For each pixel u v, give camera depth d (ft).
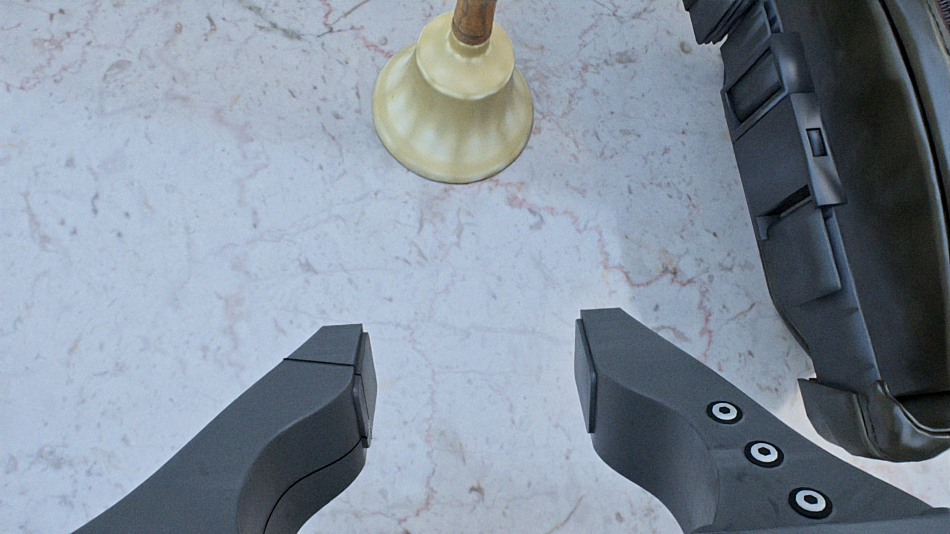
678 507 0.403
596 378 0.424
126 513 0.331
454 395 1.055
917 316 0.857
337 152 1.128
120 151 1.076
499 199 1.149
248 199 1.086
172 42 1.135
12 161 1.047
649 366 0.415
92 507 0.943
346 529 0.984
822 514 0.309
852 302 0.850
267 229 1.079
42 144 1.061
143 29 1.134
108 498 0.949
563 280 1.129
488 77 0.998
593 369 0.427
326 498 0.425
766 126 0.941
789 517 0.311
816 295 0.885
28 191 1.039
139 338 1.009
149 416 0.984
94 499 0.946
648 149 1.215
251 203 1.085
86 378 0.984
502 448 1.045
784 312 1.137
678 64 1.270
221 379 1.011
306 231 1.087
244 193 1.088
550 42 1.242
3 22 1.101
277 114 1.130
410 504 1.005
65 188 1.049
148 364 1.002
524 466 1.043
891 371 0.913
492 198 1.148
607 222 1.167
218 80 1.130
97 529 0.323
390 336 1.064
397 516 0.999
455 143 1.091
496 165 1.141
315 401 0.400
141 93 1.105
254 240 1.071
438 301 1.089
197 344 1.019
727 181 1.222
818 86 0.994
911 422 0.774
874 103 0.891
